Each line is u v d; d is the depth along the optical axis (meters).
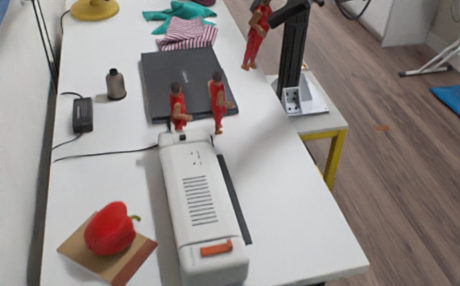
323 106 1.600
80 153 0.974
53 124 1.277
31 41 1.125
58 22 1.636
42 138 1.106
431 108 2.451
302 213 0.863
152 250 0.780
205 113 1.078
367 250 1.707
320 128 1.518
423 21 2.924
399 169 2.064
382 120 2.351
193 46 1.309
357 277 1.614
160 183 0.913
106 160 0.960
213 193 0.804
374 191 1.950
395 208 1.877
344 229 0.836
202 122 1.073
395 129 2.295
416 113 2.410
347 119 2.348
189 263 0.689
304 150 1.006
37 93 1.116
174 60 1.246
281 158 0.983
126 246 0.767
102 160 0.959
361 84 2.615
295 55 1.482
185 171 0.845
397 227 1.799
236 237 0.733
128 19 1.490
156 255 0.779
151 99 1.098
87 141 1.006
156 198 0.881
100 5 1.516
